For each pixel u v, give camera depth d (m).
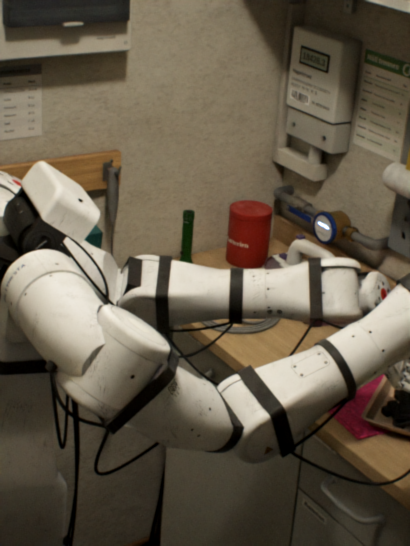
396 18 2.087
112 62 2.113
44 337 1.148
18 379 1.324
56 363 1.143
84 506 2.567
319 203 2.404
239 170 2.417
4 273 1.345
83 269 1.517
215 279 1.599
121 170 2.230
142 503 2.680
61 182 1.276
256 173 2.450
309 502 1.919
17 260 1.252
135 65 2.146
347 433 1.782
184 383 1.213
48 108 2.072
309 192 2.428
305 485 1.919
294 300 1.584
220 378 2.106
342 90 2.200
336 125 2.234
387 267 2.247
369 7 2.146
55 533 1.413
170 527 2.423
